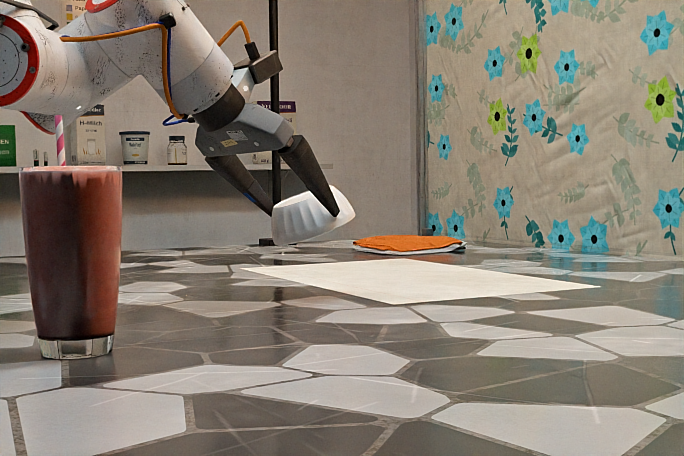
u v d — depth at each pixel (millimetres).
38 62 815
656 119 1513
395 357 738
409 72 3541
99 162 2918
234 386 645
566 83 1703
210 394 623
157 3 911
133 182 3086
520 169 1833
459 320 918
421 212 2131
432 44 2097
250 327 895
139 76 3081
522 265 1444
